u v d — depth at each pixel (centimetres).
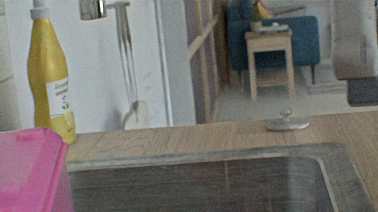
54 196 21.5
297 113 533.9
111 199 91.5
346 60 24.7
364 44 24.6
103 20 184.8
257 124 106.7
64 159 26.2
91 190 91.6
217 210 90.1
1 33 107.7
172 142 100.9
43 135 26.4
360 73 24.8
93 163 92.7
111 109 186.3
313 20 627.7
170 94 384.0
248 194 89.4
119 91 198.3
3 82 107.4
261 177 88.9
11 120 109.4
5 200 18.8
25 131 26.3
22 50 119.9
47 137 26.6
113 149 100.3
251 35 593.4
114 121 188.8
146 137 105.7
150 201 90.9
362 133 94.5
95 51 173.4
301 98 590.1
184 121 386.2
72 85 150.3
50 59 101.2
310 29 628.8
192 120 385.6
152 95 255.0
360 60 24.5
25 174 21.3
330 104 553.9
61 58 103.8
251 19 645.9
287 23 630.0
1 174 21.5
